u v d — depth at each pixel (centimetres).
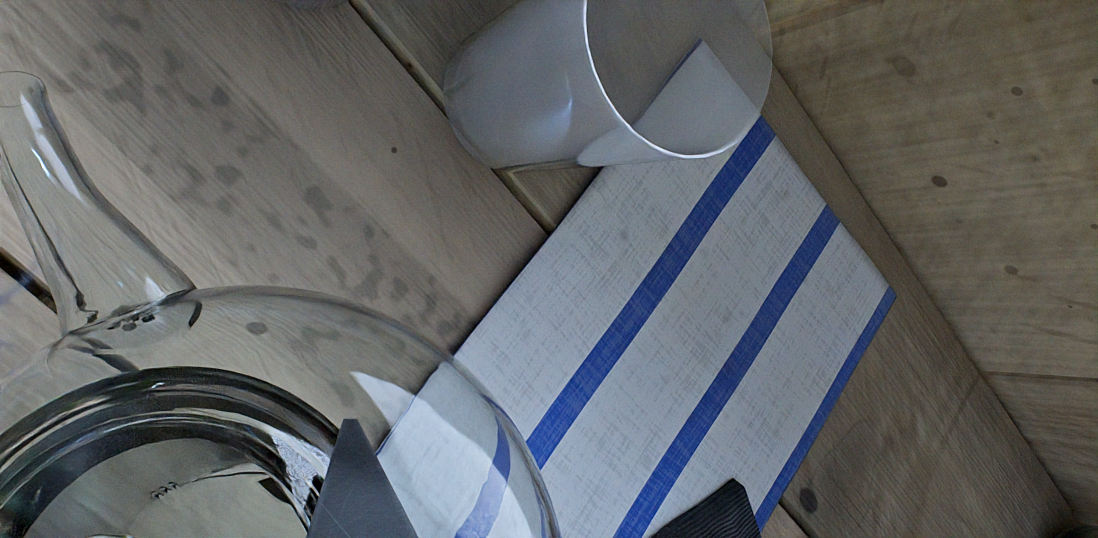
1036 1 36.4
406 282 35.6
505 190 38.1
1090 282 45.8
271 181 32.9
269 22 32.9
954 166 45.5
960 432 54.2
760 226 45.2
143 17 30.7
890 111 45.3
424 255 36.0
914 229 50.6
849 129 47.9
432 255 36.2
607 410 40.1
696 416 42.8
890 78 43.7
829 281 47.8
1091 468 57.2
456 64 36.8
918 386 52.2
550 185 39.1
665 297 42.0
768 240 45.5
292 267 33.2
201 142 31.6
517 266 38.3
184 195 31.3
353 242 34.5
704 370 43.2
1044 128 40.7
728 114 44.2
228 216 32.0
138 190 30.5
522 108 38.4
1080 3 35.4
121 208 30.2
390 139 35.4
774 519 46.0
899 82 43.6
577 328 39.3
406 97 35.7
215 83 31.9
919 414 52.2
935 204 48.2
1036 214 44.6
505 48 38.1
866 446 49.7
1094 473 57.4
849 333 48.7
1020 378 55.0
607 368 40.1
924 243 51.0
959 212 47.6
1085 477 58.3
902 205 49.8
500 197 37.9
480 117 37.4
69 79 29.5
